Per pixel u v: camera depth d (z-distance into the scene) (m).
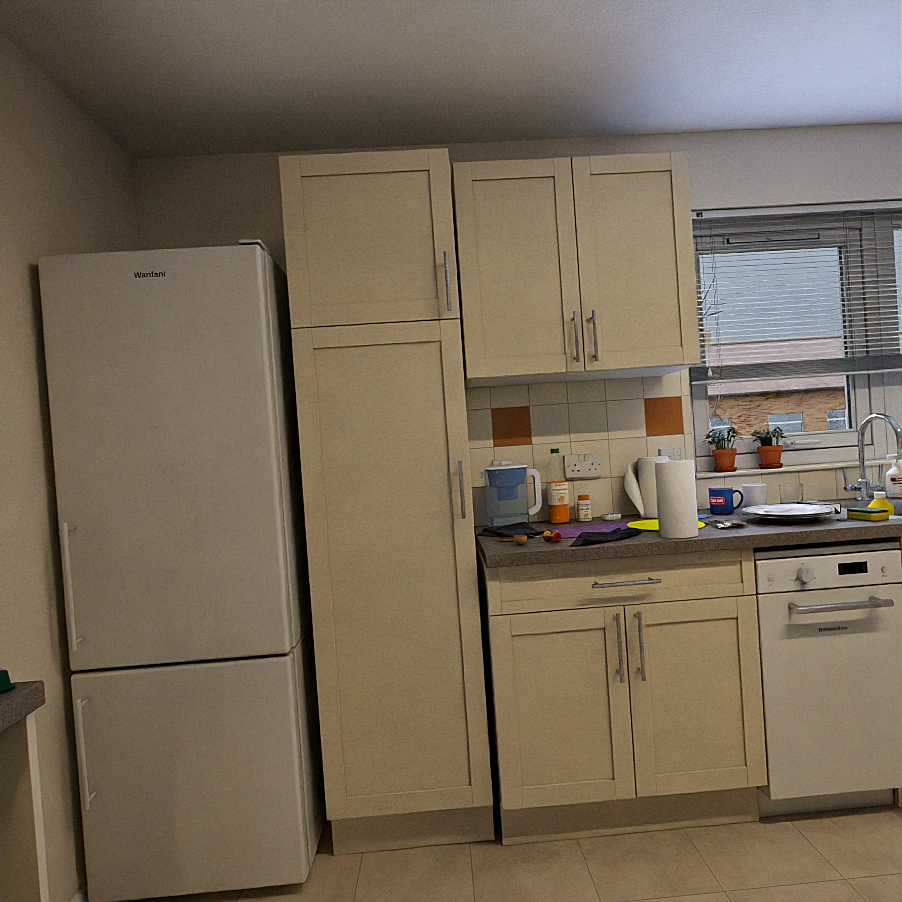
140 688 1.578
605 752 1.712
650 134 2.274
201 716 1.586
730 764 1.728
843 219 2.433
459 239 1.927
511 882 1.613
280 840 1.599
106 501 1.569
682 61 1.842
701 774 1.717
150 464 1.572
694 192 2.284
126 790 1.580
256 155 2.211
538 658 1.700
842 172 2.308
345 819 1.769
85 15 1.493
